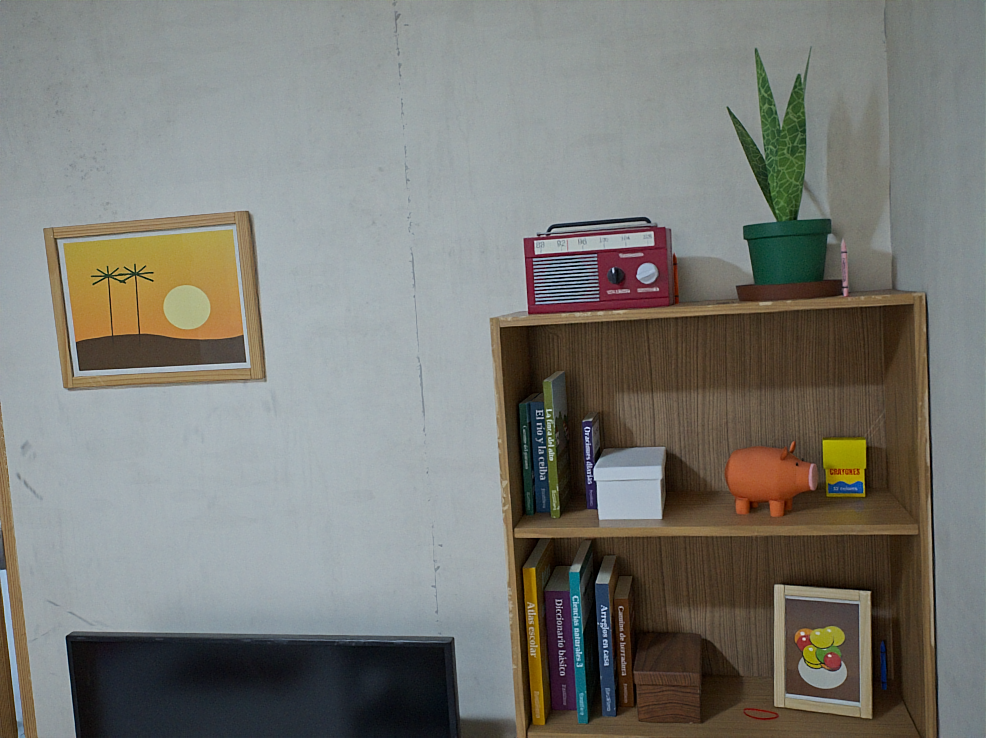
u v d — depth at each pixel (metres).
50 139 2.045
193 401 2.037
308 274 1.955
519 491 1.709
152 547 2.092
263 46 1.926
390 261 1.916
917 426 1.483
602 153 1.809
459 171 1.869
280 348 1.983
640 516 1.644
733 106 1.752
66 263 2.050
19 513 2.154
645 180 1.798
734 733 1.617
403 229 1.904
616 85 1.791
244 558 2.048
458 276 1.890
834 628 1.677
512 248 1.862
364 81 1.890
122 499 2.096
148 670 1.747
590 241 1.619
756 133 1.748
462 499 1.934
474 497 1.929
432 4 1.848
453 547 1.948
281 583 2.036
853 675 1.655
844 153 1.721
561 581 1.777
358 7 1.878
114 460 2.090
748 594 1.826
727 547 1.826
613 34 1.783
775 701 1.698
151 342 2.034
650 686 1.671
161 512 2.079
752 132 1.750
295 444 1.998
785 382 1.774
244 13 1.928
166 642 1.735
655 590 1.863
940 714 1.513
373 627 2.002
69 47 2.015
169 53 1.970
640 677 1.669
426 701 1.640
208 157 1.975
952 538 1.386
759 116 1.744
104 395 2.079
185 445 2.051
